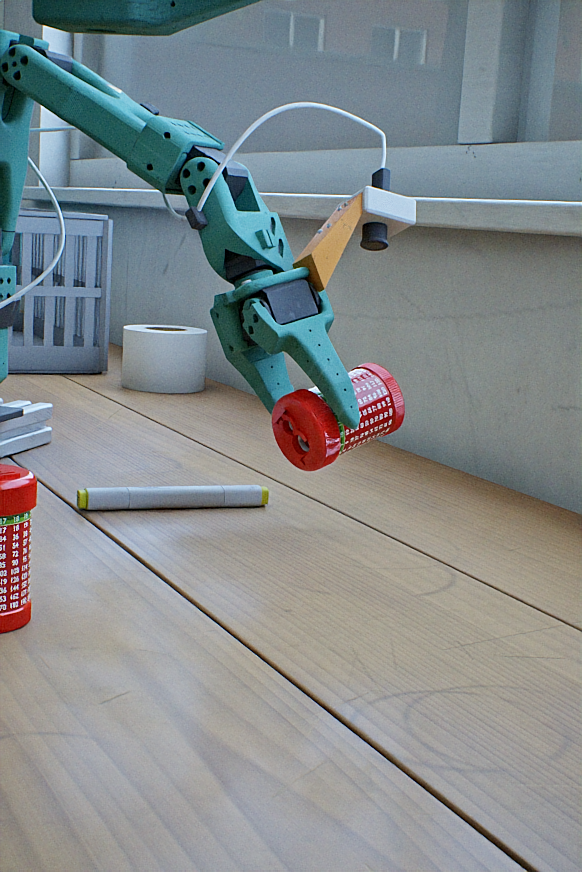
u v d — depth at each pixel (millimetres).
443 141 8214
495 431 958
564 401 884
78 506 764
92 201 1731
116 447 969
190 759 428
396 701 491
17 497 534
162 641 543
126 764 422
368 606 609
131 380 1274
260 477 891
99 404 1171
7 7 2240
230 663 521
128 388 1279
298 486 869
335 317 1180
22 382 1281
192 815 389
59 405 1151
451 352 1009
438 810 402
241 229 715
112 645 534
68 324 1348
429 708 486
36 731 443
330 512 798
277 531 743
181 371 1267
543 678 526
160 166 723
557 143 964
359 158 1234
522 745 457
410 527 772
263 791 408
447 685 511
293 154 1361
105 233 1347
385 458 991
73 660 514
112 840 371
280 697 488
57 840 369
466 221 934
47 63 740
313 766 429
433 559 702
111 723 454
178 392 1269
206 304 1457
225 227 712
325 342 706
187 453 962
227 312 726
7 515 532
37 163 2087
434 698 497
